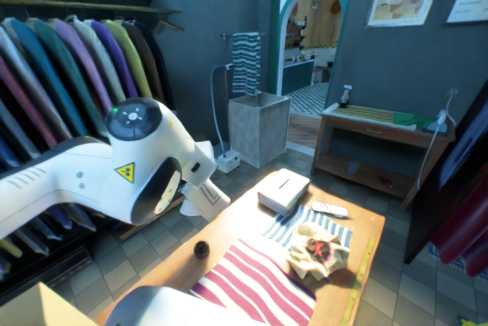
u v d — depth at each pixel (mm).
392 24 1746
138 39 1255
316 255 692
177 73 2000
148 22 1649
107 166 254
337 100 2357
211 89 2309
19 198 208
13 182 206
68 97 1072
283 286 632
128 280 1506
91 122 1260
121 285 1477
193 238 802
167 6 1716
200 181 370
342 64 2158
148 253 1692
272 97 2790
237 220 872
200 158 372
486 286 1360
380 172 2248
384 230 1780
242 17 2377
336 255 642
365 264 679
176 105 2118
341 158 2538
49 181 239
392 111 1958
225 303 599
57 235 1260
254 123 2390
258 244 765
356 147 2449
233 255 730
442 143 1521
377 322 1219
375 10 1788
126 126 228
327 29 6982
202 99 2352
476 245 1227
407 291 1356
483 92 1486
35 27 998
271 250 741
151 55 1282
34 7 1175
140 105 241
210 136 2671
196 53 2082
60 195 257
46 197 240
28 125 1058
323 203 935
